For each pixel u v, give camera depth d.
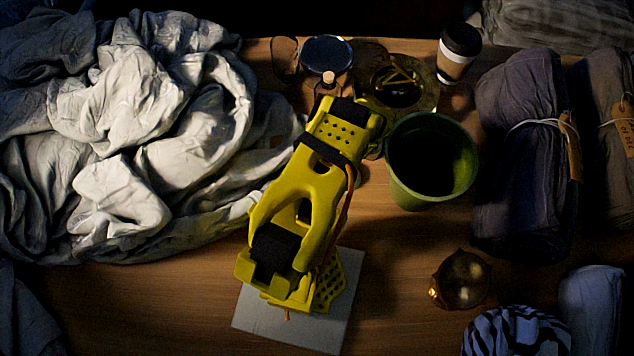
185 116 0.566
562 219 0.476
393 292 0.558
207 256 0.582
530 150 0.514
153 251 0.545
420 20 1.031
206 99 0.578
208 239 0.582
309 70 0.643
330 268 0.543
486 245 0.572
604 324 0.442
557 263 0.562
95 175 0.509
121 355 0.524
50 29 0.606
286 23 1.056
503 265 0.566
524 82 0.565
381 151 0.640
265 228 0.353
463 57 0.599
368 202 0.609
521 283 0.554
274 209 0.367
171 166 0.532
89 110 0.533
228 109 0.612
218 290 0.564
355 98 0.632
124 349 0.528
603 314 0.448
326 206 0.359
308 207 0.458
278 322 0.534
